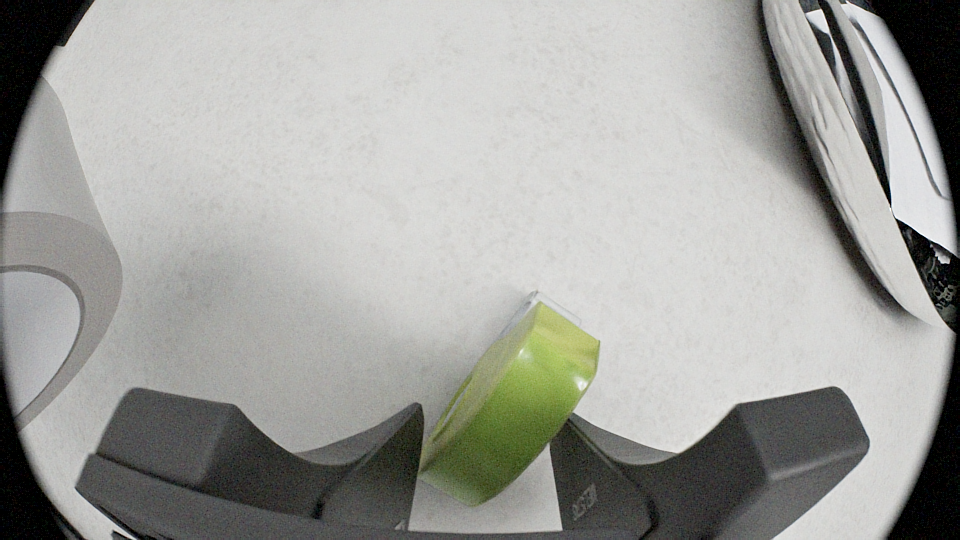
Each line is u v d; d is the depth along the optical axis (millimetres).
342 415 183
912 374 203
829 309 200
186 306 182
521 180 195
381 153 193
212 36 194
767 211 202
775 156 206
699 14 211
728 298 197
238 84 192
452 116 196
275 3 197
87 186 65
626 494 67
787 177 205
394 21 199
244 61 193
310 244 188
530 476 185
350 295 187
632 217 197
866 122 173
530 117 198
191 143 188
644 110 202
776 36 177
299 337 185
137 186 185
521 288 191
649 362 192
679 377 192
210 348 181
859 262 205
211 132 189
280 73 194
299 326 185
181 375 179
